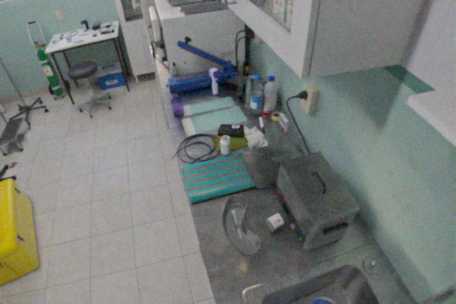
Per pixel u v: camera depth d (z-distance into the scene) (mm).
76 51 3289
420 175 696
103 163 2529
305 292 949
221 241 977
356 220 1007
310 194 870
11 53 3018
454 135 387
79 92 3455
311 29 531
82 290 1700
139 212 2141
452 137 391
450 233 625
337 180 904
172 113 1515
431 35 565
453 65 533
